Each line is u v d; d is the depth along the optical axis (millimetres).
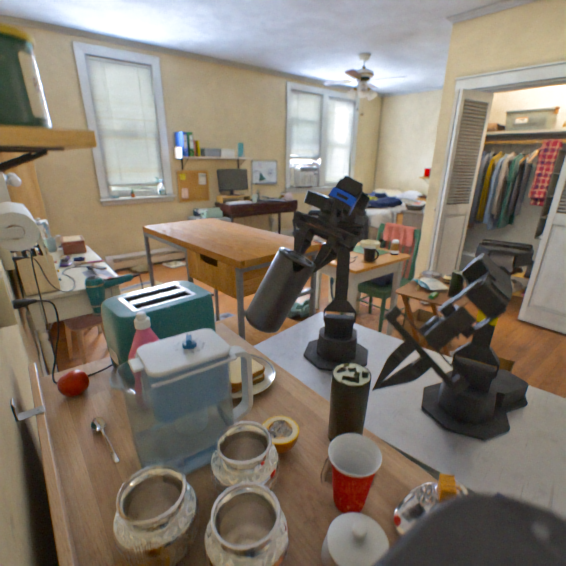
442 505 224
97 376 847
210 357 533
